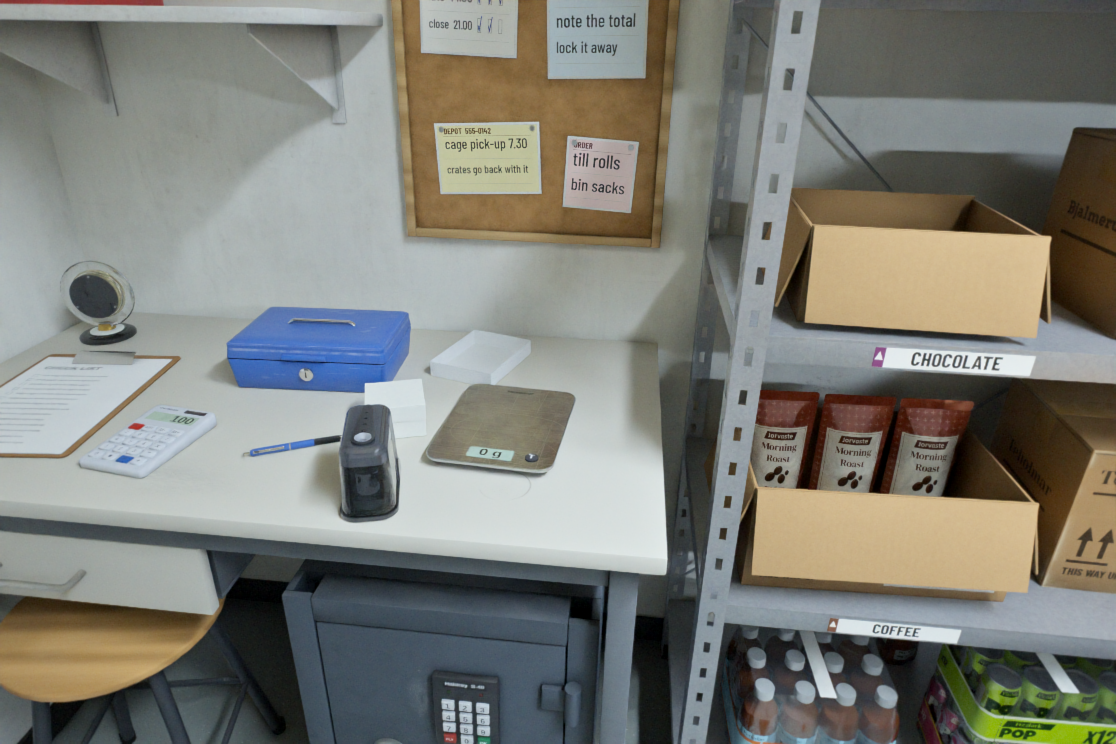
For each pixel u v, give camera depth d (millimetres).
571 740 990
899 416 1081
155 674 1021
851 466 1093
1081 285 871
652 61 1119
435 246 1300
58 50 1136
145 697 1467
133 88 1241
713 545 934
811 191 992
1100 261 840
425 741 1026
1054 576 1007
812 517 940
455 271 1316
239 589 1709
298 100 1218
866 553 940
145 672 971
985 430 1329
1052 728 1050
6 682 950
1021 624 951
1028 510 919
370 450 797
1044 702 1032
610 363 1230
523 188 1223
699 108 1151
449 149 1209
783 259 882
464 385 1145
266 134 1249
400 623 933
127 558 913
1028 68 1075
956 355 792
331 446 972
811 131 1146
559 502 865
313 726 1040
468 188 1234
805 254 830
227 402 1081
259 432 1003
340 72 1185
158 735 1390
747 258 771
